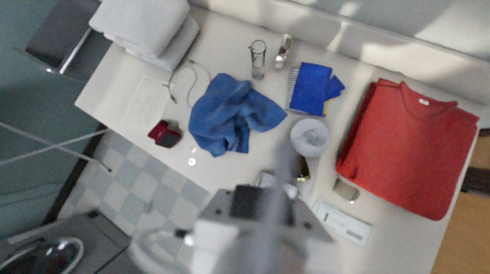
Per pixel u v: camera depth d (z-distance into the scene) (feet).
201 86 1.372
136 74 1.501
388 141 0.991
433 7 0.750
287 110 1.196
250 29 1.405
